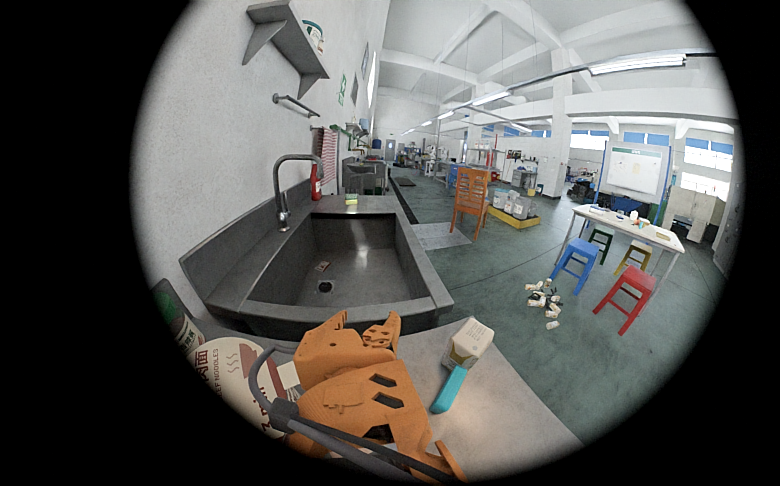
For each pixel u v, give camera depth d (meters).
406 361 0.140
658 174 1.216
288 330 0.161
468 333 0.126
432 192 4.529
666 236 0.513
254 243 0.267
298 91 0.497
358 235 0.658
